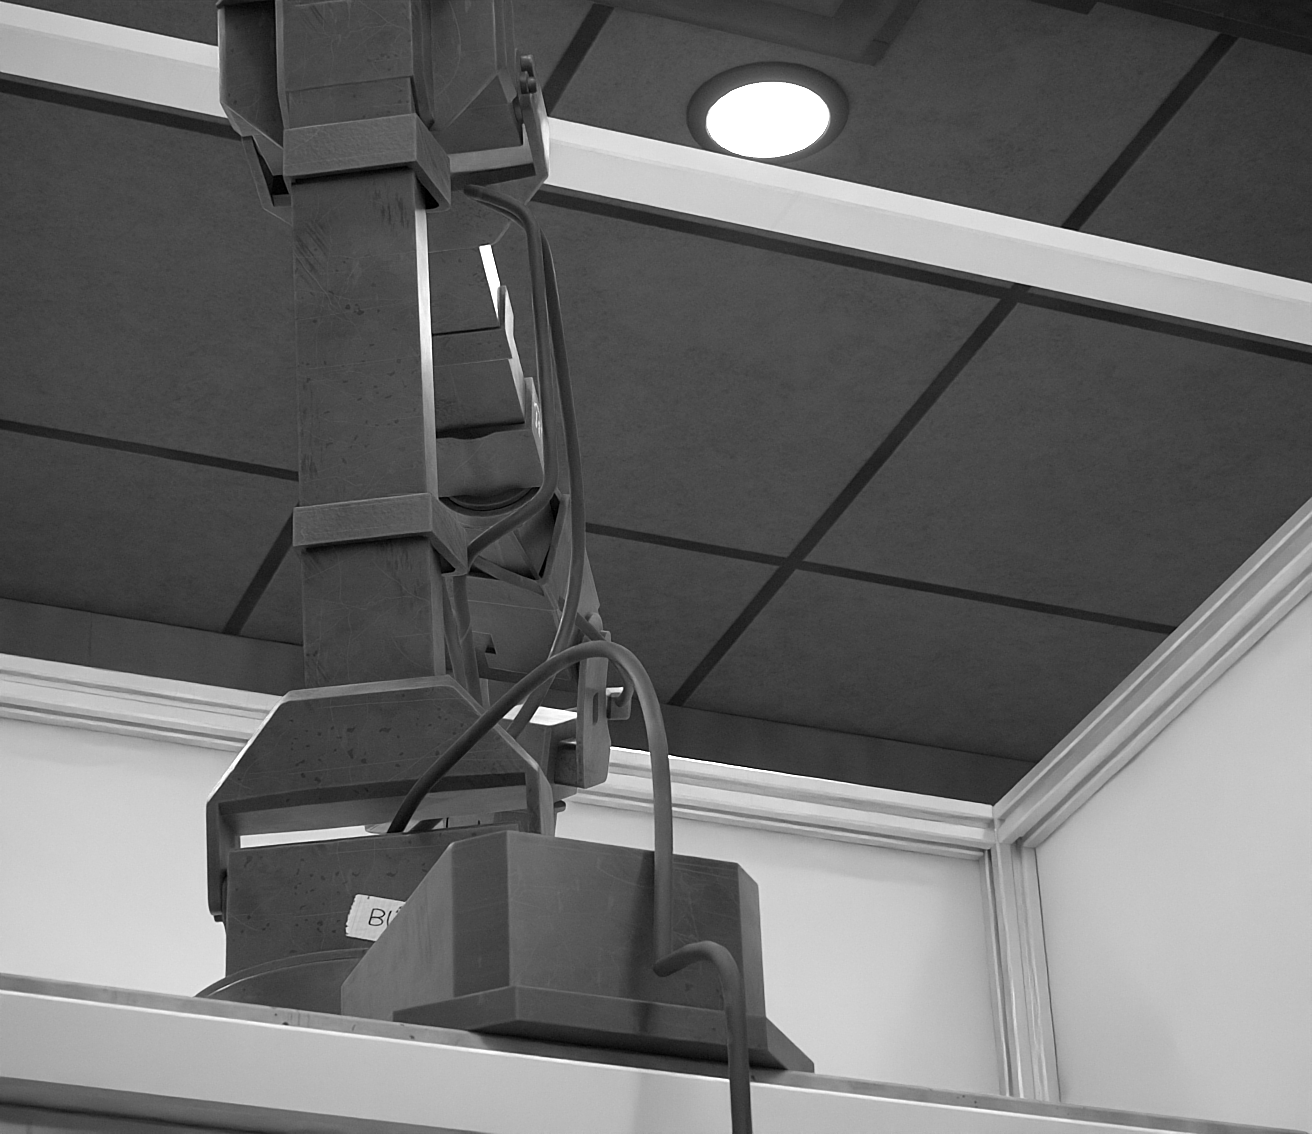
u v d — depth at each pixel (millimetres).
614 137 1813
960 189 3785
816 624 4576
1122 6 3502
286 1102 798
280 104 1160
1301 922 2109
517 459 1354
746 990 874
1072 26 3557
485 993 842
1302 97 3670
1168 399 4153
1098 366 4088
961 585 4505
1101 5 3530
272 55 1183
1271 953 2135
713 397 4112
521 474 1361
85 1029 788
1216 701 2247
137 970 2180
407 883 1050
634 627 4564
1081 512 4364
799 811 2389
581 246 3848
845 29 3521
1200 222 3853
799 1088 852
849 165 3742
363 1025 829
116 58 1725
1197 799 2250
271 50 1184
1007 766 4907
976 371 4087
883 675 4699
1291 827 2137
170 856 2227
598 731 1465
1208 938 2209
